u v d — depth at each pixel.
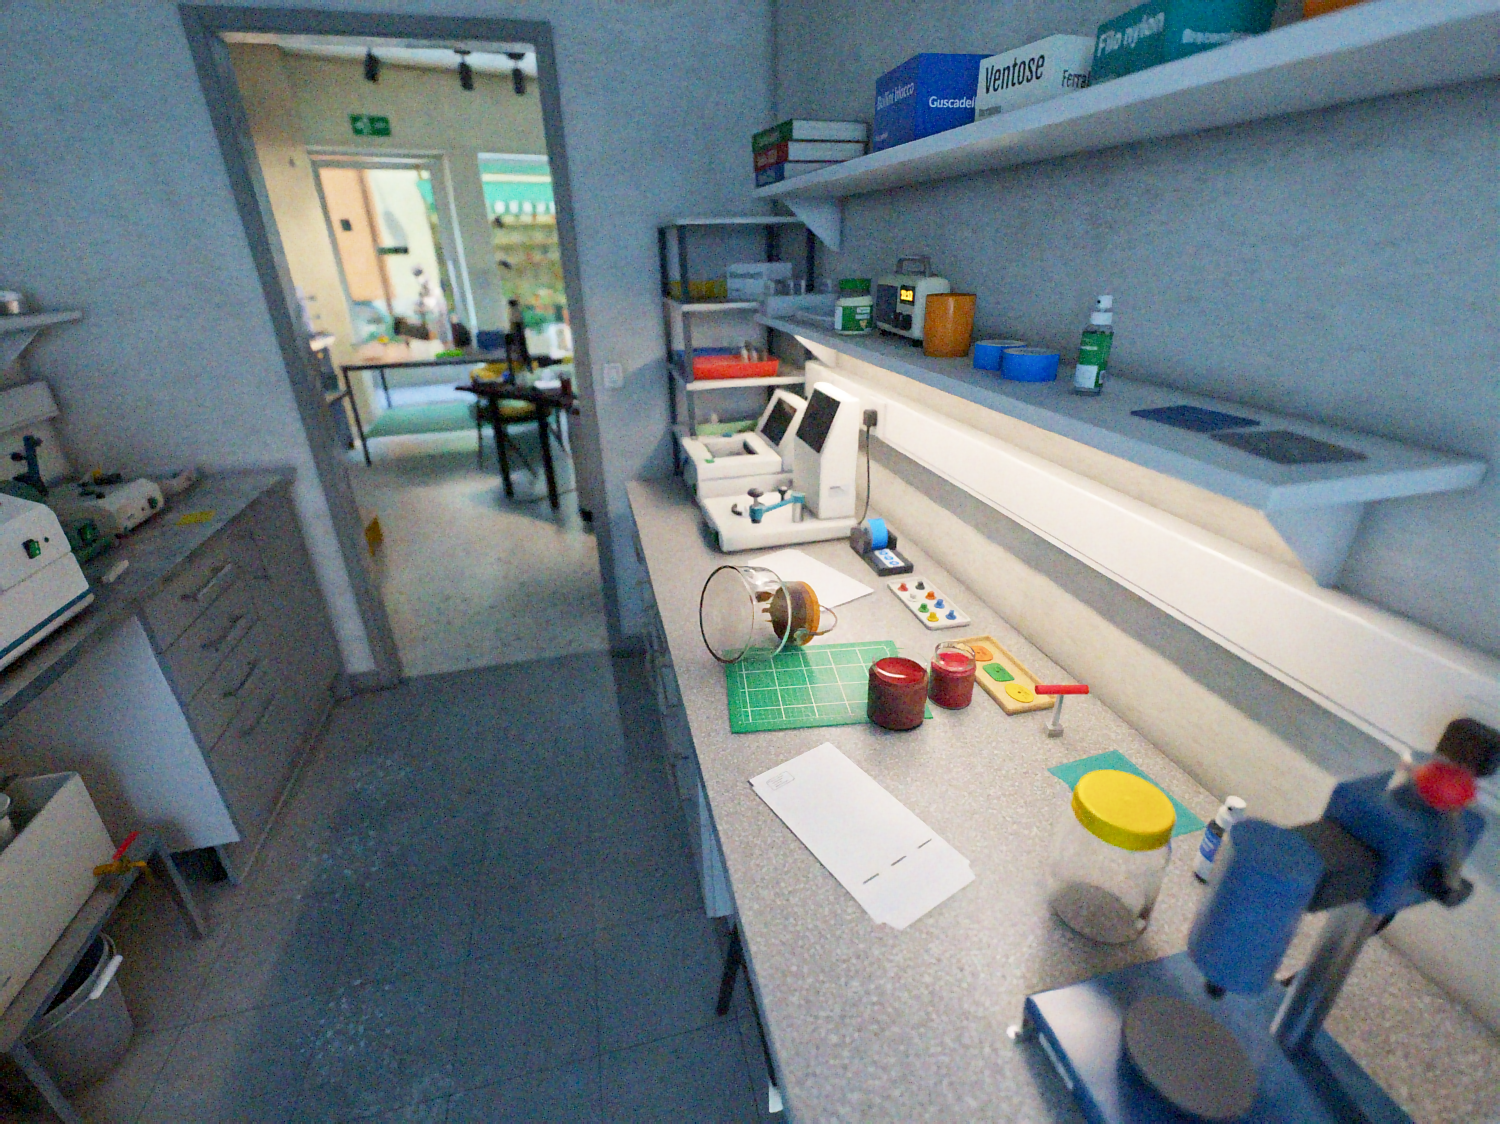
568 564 3.716
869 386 1.685
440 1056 1.460
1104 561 0.938
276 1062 1.456
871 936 0.701
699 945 1.680
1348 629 0.639
